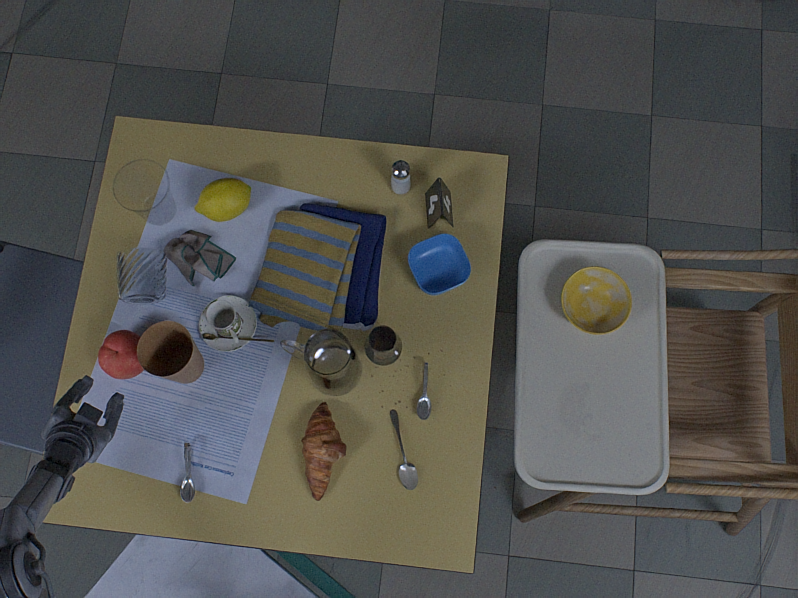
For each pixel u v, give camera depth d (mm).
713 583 2147
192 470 1496
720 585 2146
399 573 2160
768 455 1687
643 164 2442
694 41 2542
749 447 1691
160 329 1442
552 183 2429
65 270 1893
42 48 2555
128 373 1486
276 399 1527
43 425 1805
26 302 1875
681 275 1593
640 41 2544
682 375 1729
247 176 1639
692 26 2555
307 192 1630
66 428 1248
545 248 1592
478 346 1550
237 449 1505
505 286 2352
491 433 2249
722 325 1755
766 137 2460
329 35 2558
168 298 1577
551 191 2423
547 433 1505
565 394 1521
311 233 1580
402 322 1562
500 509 2199
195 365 1459
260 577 1488
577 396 1520
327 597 2147
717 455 1688
